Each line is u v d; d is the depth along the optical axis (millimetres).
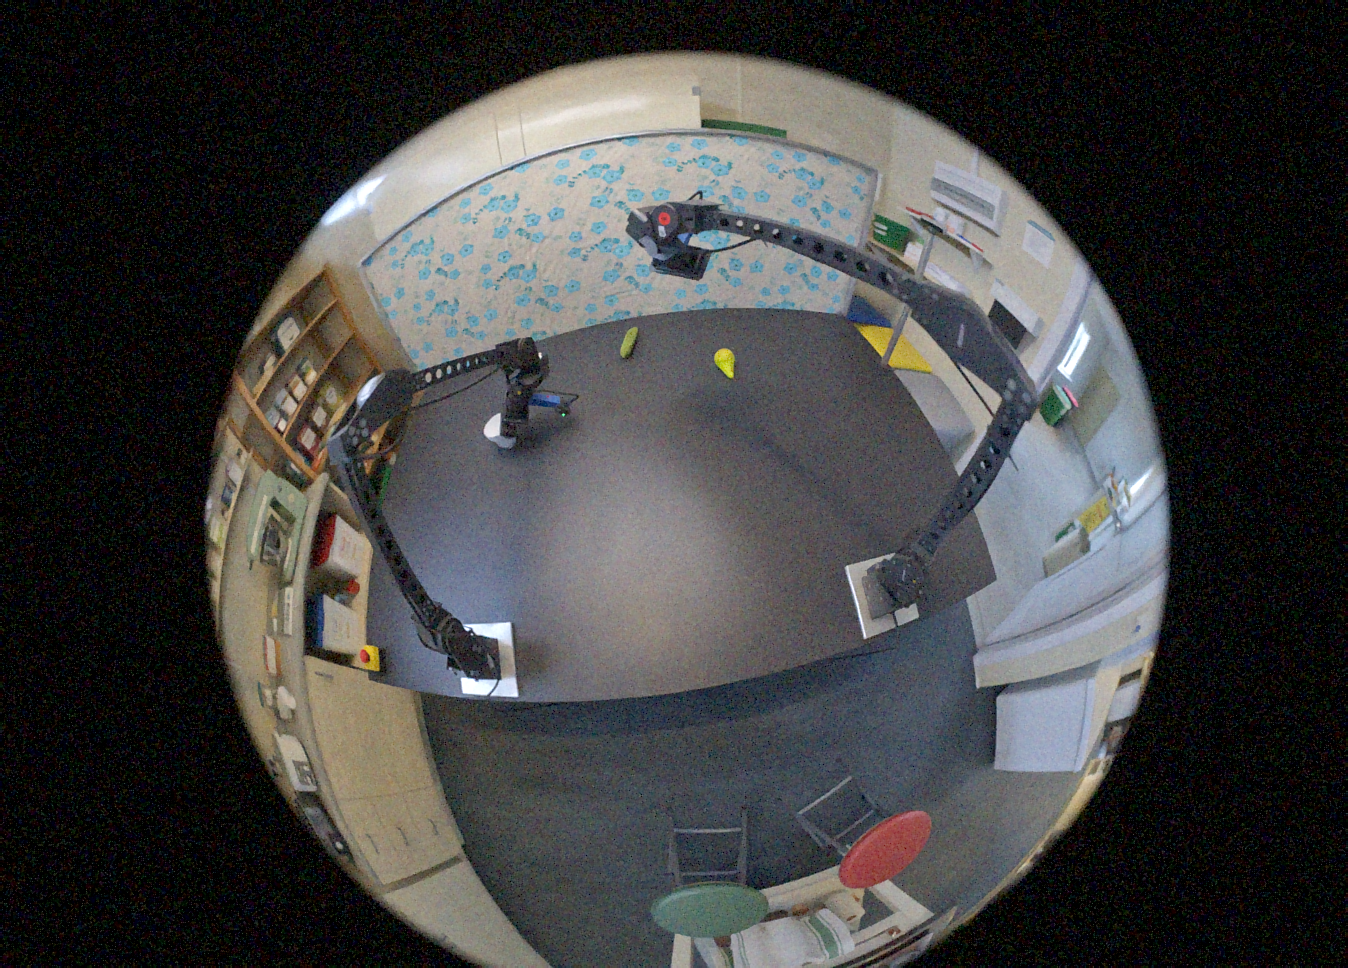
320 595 611
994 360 146
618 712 1149
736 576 629
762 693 1170
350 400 855
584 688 547
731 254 806
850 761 1007
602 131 270
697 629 591
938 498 691
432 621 382
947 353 189
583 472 733
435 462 783
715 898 367
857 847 415
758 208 613
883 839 400
